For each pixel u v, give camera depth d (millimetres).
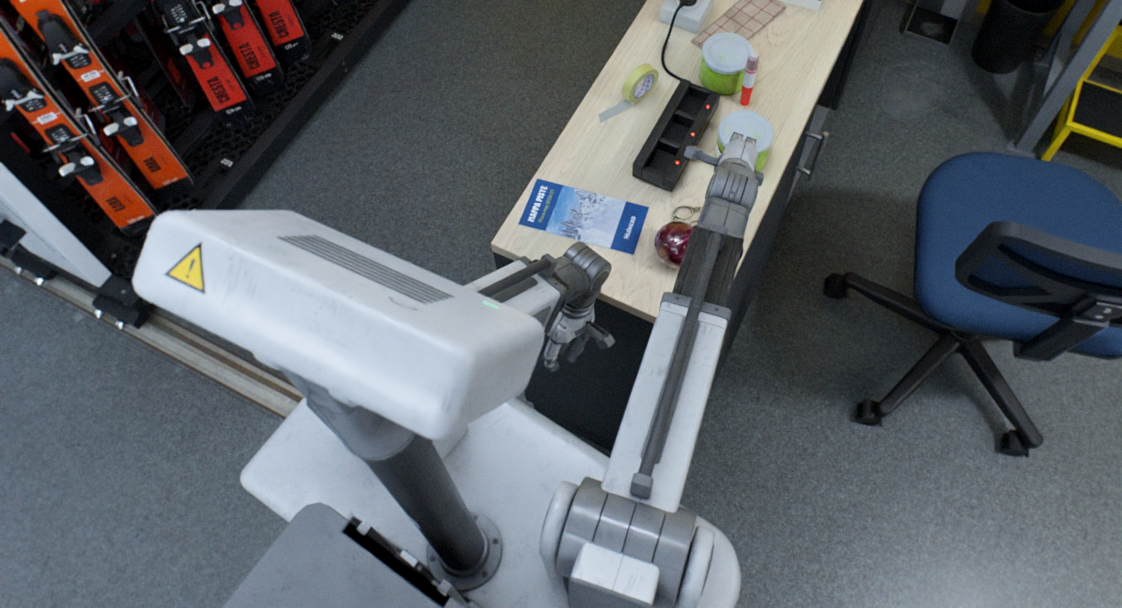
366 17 2913
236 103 2630
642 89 1748
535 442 1166
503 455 1157
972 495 2189
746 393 2332
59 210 2283
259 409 2316
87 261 2310
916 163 2723
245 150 2652
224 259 520
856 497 2188
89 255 2308
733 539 2137
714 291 1162
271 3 2615
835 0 1894
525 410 1191
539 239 1583
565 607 1059
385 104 2857
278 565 881
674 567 917
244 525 2160
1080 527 2148
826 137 1824
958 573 2093
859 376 2356
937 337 2415
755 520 2160
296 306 507
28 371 2375
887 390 2335
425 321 506
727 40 1732
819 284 2503
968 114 2823
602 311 1585
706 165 1667
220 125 2707
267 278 513
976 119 2812
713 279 1175
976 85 2887
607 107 1742
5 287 2510
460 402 488
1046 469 2223
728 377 2356
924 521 2157
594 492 964
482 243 2579
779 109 1737
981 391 2332
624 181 1648
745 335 2421
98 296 2439
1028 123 2680
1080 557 2111
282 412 2309
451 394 485
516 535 1103
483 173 2711
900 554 2117
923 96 2863
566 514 957
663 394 1021
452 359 485
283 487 1136
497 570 1082
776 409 2309
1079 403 2313
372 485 1137
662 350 1091
